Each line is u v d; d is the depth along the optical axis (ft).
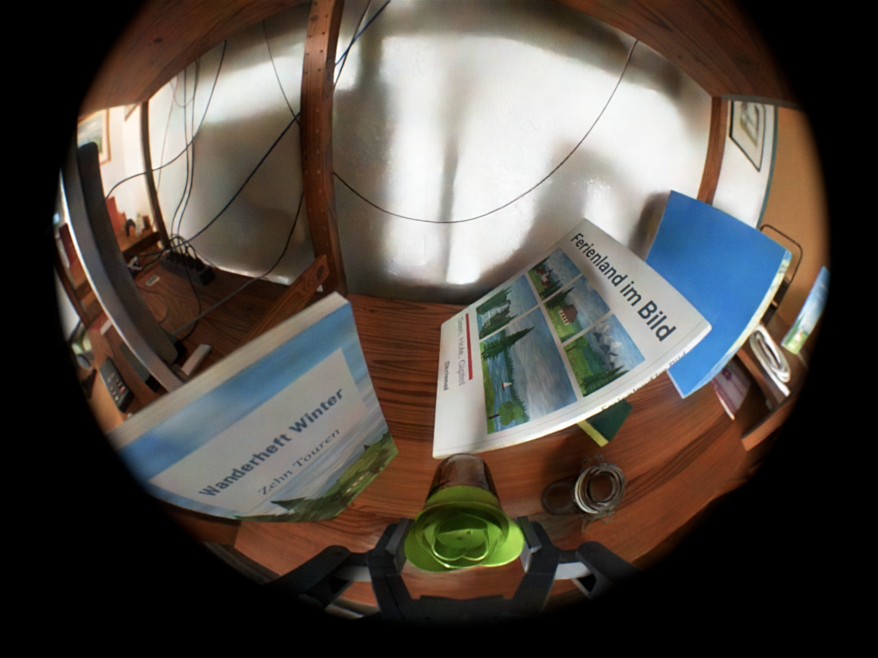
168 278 1.142
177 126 1.106
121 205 1.274
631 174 1.298
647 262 1.217
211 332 0.892
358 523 0.314
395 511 0.385
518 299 0.937
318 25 0.642
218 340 0.866
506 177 1.401
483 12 0.896
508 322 0.883
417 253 1.686
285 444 0.171
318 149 0.948
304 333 0.189
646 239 1.530
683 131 1.043
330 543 0.208
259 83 1.075
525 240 1.599
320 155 0.962
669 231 1.016
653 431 0.524
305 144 0.934
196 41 0.434
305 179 1.018
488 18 0.916
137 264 1.042
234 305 1.161
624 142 1.199
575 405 0.435
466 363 0.881
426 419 0.757
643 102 1.027
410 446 0.639
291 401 0.181
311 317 0.207
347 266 1.773
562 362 0.569
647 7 0.325
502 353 0.782
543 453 0.594
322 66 0.755
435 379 0.949
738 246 0.470
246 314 1.124
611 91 1.045
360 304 1.380
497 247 1.635
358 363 0.280
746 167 0.943
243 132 1.248
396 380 0.923
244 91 1.086
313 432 0.217
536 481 0.485
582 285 0.713
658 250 1.114
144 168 0.884
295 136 1.296
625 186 1.347
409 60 1.079
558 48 0.965
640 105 1.044
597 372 0.458
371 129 1.290
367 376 0.309
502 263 1.695
